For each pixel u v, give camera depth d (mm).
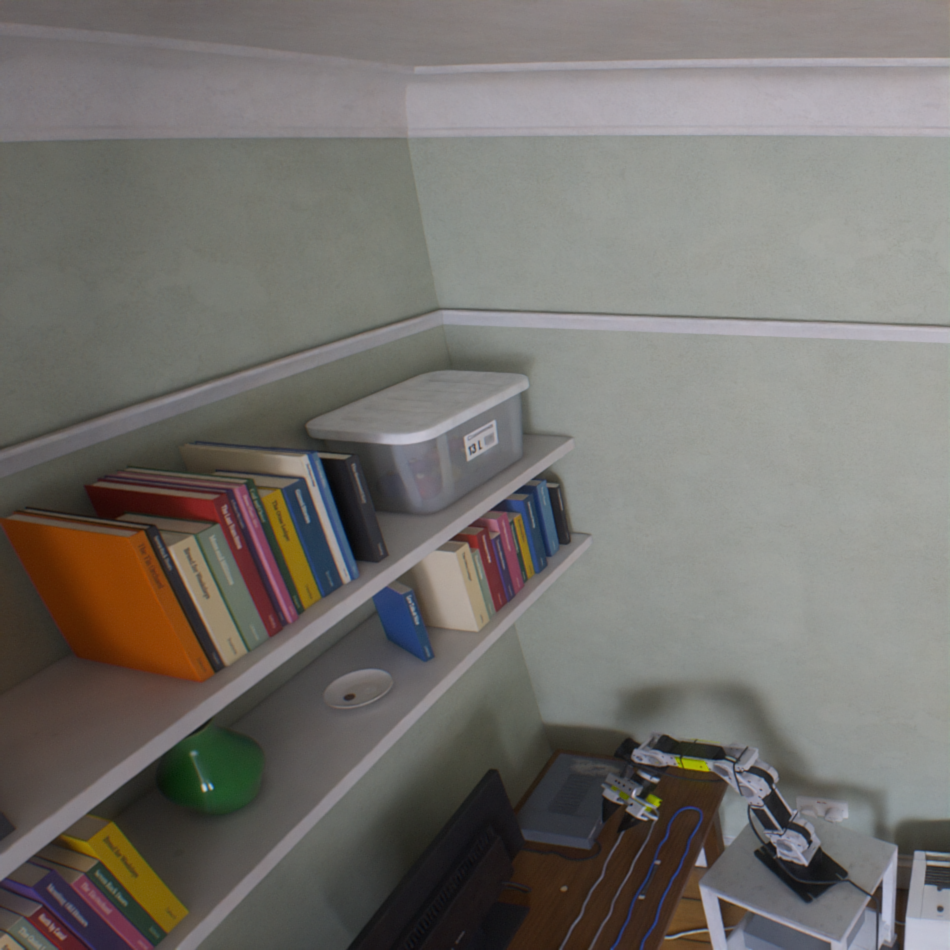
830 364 1618
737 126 1432
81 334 941
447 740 1731
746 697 2021
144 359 1031
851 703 1988
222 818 975
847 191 1476
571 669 2056
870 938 1923
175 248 1067
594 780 1919
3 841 613
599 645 2007
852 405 1649
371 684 1281
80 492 944
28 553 839
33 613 876
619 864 1710
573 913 1571
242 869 895
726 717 2061
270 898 1201
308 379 1330
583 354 1673
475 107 1458
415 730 1621
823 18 861
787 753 2092
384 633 1438
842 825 2195
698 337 1627
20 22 704
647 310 1616
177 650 868
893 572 1806
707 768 1708
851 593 1844
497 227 1581
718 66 1275
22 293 864
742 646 1950
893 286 1538
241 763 981
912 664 1911
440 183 1558
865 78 1326
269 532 995
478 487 1481
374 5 741
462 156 1530
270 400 1252
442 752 1712
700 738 2107
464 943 1397
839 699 1987
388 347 1524
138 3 663
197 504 909
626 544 1862
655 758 1748
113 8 677
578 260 1590
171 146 1044
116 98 931
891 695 1961
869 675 1942
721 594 1889
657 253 1565
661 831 1813
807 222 1507
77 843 715
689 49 1140
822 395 1647
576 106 1438
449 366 1716
